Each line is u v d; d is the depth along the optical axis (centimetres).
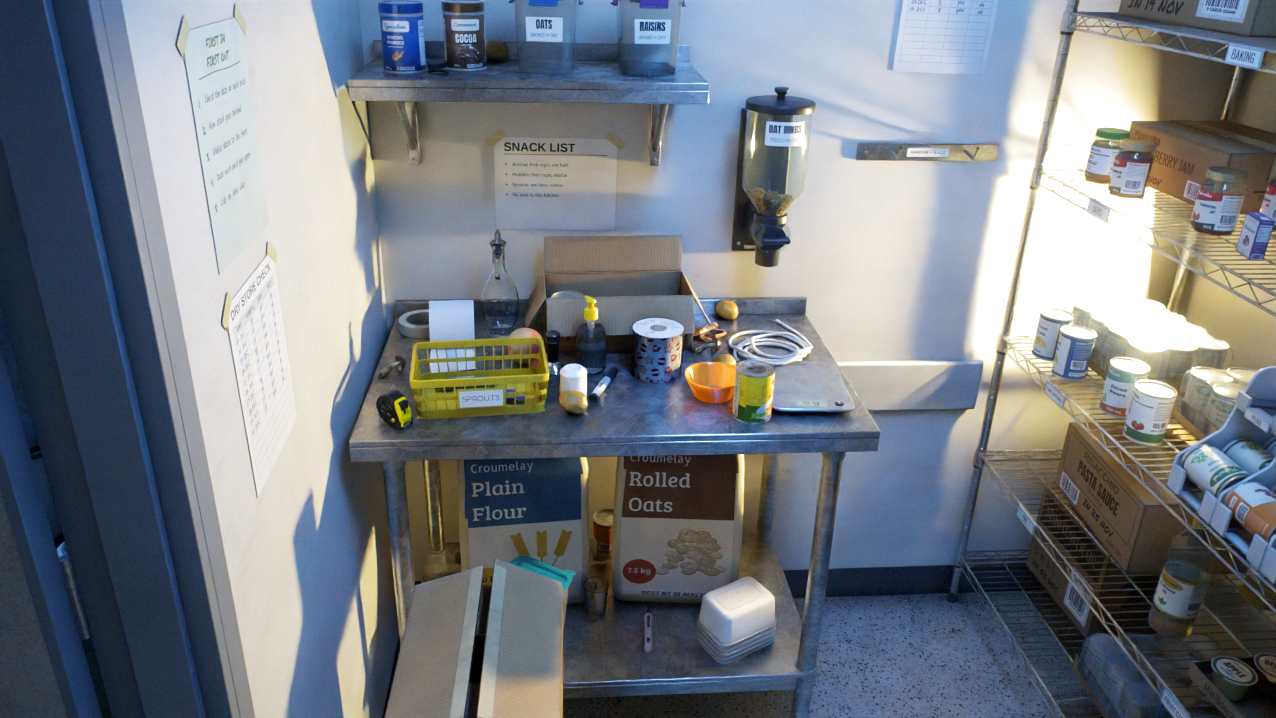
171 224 99.9
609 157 215.3
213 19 112.9
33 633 101.6
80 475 99.6
